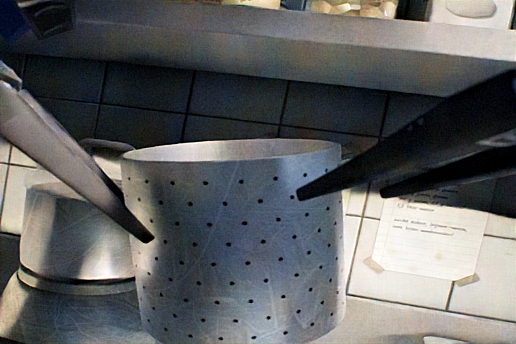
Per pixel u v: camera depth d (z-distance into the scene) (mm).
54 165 255
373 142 732
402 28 448
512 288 707
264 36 472
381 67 548
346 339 735
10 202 844
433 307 727
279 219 287
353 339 733
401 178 726
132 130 798
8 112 234
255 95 760
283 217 288
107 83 802
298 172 288
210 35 495
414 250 727
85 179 266
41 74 822
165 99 786
